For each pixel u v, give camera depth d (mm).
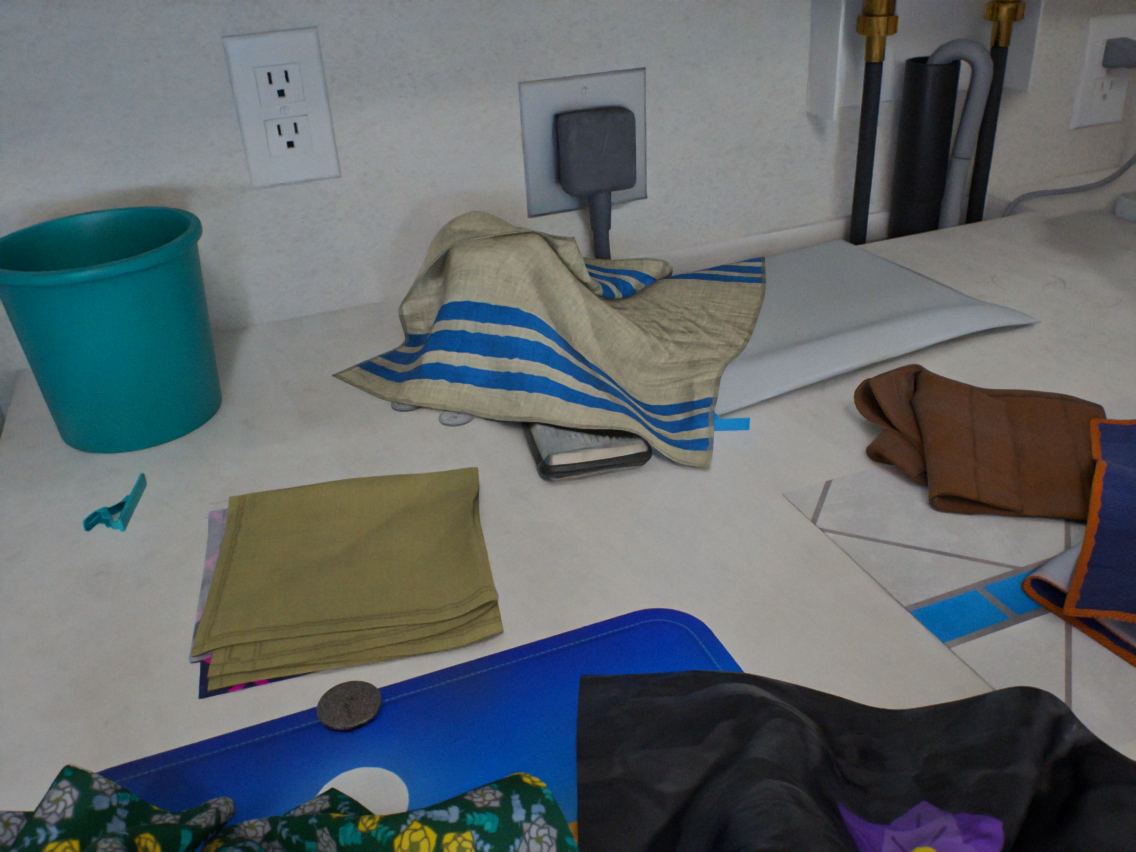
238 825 318
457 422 648
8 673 458
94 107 705
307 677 446
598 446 576
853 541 512
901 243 911
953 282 821
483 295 672
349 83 762
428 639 458
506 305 660
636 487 571
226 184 762
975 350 706
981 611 459
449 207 836
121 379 611
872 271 846
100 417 622
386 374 718
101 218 675
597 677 430
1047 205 989
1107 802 336
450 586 482
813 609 469
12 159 700
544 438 588
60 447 649
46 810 284
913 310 764
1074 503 521
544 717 413
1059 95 1023
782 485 565
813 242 978
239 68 724
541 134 833
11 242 635
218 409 686
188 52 712
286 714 427
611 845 352
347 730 411
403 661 453
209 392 667
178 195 752
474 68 792
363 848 295
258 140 751
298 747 405
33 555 542
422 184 819
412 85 780
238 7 711
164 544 545
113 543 548
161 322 611
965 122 910
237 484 597
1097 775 350
